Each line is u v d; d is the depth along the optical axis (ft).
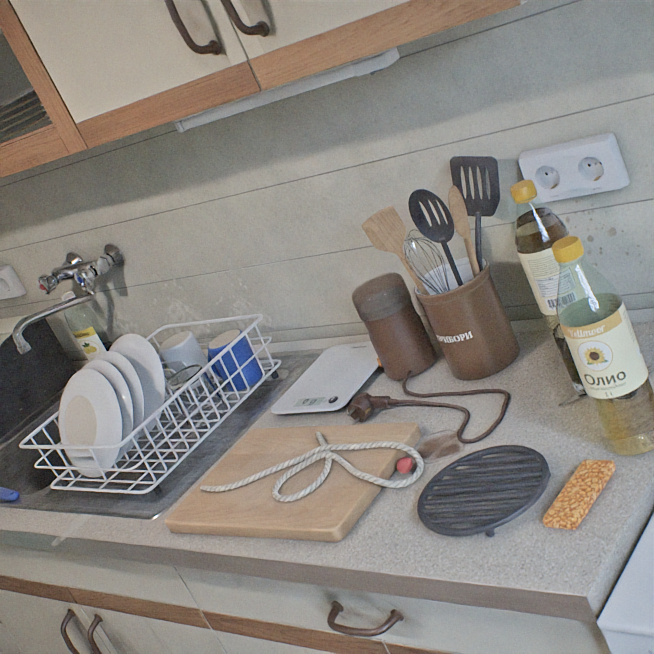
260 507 4.985
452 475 4.563
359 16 3.964
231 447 5.901
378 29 3.943
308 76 4.518
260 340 7.048
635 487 4.010
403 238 5.227
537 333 5.526
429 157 5.402
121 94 4.966
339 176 5.827
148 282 7.407
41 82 5.254
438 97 5.167
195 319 7.334
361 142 5.603
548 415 4.747
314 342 6.699
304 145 5.847
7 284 8.509
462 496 4.357
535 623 4.062
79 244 7.630
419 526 4.402
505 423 4.847
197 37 4.490
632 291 5.153
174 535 5.263
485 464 4.609
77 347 8.454
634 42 4.453
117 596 6.178
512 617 4.124
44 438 7.828
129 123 5.042
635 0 4.352
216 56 4.489
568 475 4.268
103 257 7.347
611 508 3.959
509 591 3.816
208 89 4.618
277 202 6.221
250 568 4.809
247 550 4.829
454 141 5.259
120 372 6.186
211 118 5.005
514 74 4.860
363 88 5.397
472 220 5.470
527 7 4.640
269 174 6.129
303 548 4.638
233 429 6.091
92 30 4.835
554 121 4.878
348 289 6.289
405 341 5.604
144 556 5.365
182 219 6.808
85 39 4.896
